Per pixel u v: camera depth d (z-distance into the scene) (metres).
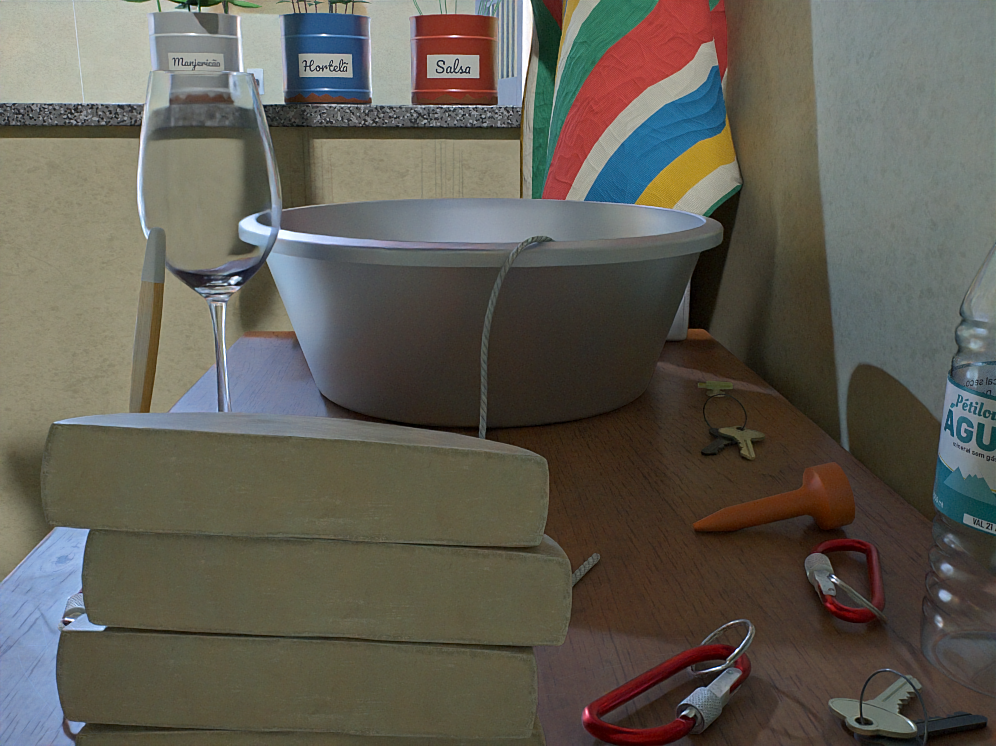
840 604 0.406
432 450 0.279
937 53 0.570
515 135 1.362
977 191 0.527
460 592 0.281
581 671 0.372
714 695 0.338
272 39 4.754
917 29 0.594
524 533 0.284
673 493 0.549
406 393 0.650
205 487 0.269
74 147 1.338
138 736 0.286
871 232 0.662
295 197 1.369
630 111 0.914
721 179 0.914
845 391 0.708
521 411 0.651
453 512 0.280
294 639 0.281
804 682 0.365
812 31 0.768
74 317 1.397
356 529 0.276
